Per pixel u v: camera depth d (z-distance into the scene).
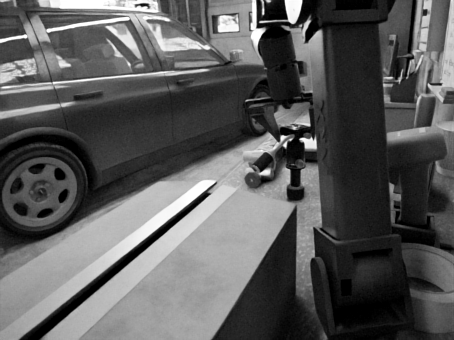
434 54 1.836
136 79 2.548
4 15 1.955
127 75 2.499
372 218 0.280
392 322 0.291
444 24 1.519
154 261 0.277
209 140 3.373
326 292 0.285
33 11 2.087
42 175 2.091
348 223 0.278
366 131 0.276
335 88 0.272
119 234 0.319
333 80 0.272
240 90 3.606
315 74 0.300
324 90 0.281
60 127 2.086
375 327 0.281
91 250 0.297
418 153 0.428
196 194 0.383
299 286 0.437
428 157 0.425
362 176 0.277
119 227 0.335
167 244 0.300
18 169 1.960
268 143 0.946
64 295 0.236
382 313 0.301
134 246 0.288
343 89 0.272
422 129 0.445
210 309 0.232
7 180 1.917
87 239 0.322
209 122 3.326
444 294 0.347
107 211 2.494
